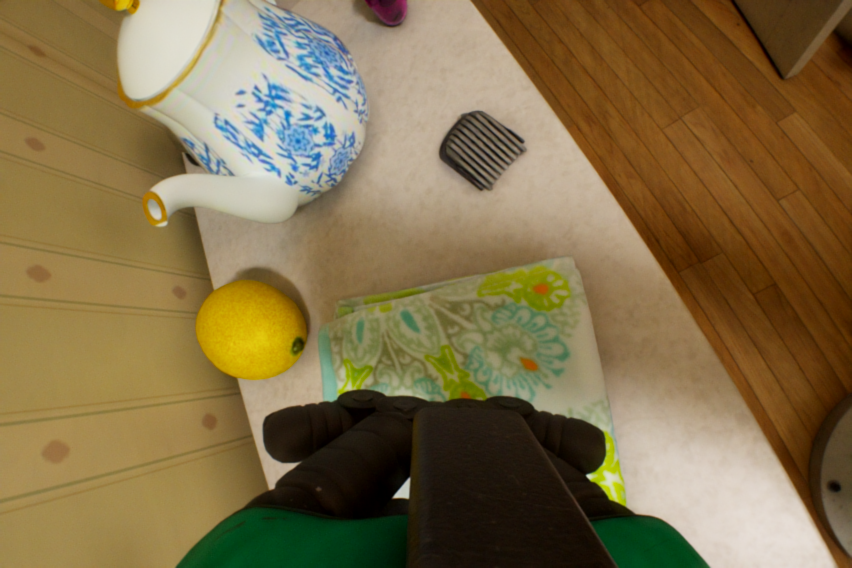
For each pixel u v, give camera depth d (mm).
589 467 97
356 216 301
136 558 210
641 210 932
